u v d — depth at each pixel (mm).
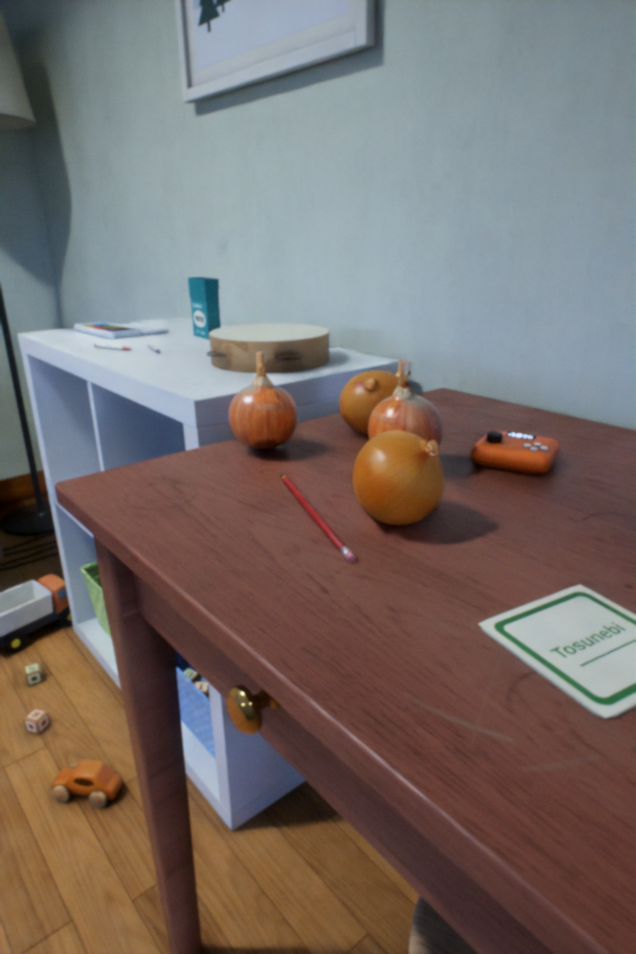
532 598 414
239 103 1228
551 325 838
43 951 901
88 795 1134
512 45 785
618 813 262
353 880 995
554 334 838
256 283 1333
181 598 427
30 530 2151
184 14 1259
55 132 1959
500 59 802
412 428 598
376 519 529
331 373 931
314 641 373
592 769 283
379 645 369
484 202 870
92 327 1319
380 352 1099
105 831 1081
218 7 1178
